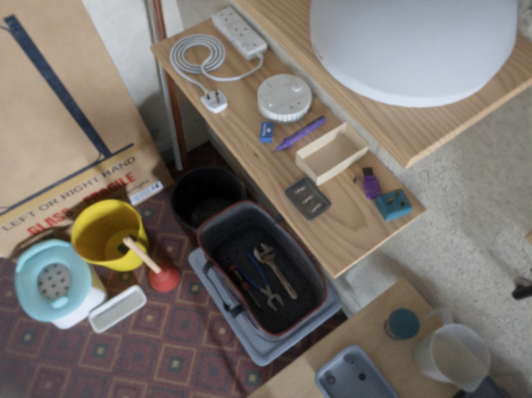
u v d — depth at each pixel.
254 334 1.423
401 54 0.357
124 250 1.839
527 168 0.546
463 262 0.801
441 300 0.970
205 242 1.432
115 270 1.834
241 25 0.990
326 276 1.682
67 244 1.689
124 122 1.541
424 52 0.354
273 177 0.833
